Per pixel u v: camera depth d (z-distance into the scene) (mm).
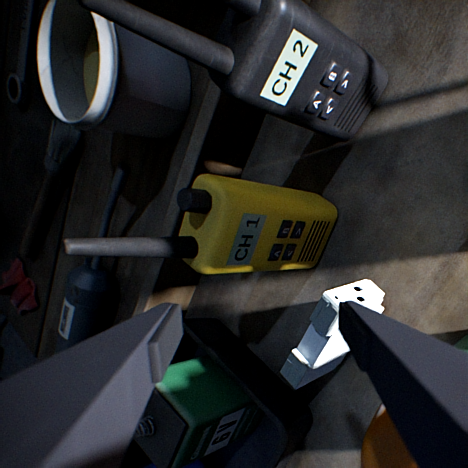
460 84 270
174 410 317
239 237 259
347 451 368
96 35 452
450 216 287
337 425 369
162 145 516
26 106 667
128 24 175
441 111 279
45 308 752
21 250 712
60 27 437
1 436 51
